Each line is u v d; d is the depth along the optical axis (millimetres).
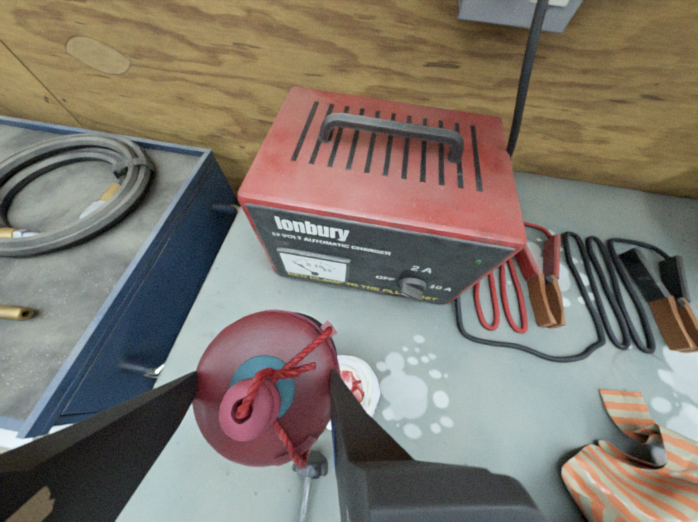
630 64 294
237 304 301
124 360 355
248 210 198
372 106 251
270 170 202
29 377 289
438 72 333
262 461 108
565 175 434
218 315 294
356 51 328
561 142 386
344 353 281
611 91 319
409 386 268
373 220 187
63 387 281
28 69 431
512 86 333
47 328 315
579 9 263
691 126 338
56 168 439
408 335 294
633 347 301
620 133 361
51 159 429
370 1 284
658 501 210
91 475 70
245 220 360
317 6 296
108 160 440
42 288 338
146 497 217
